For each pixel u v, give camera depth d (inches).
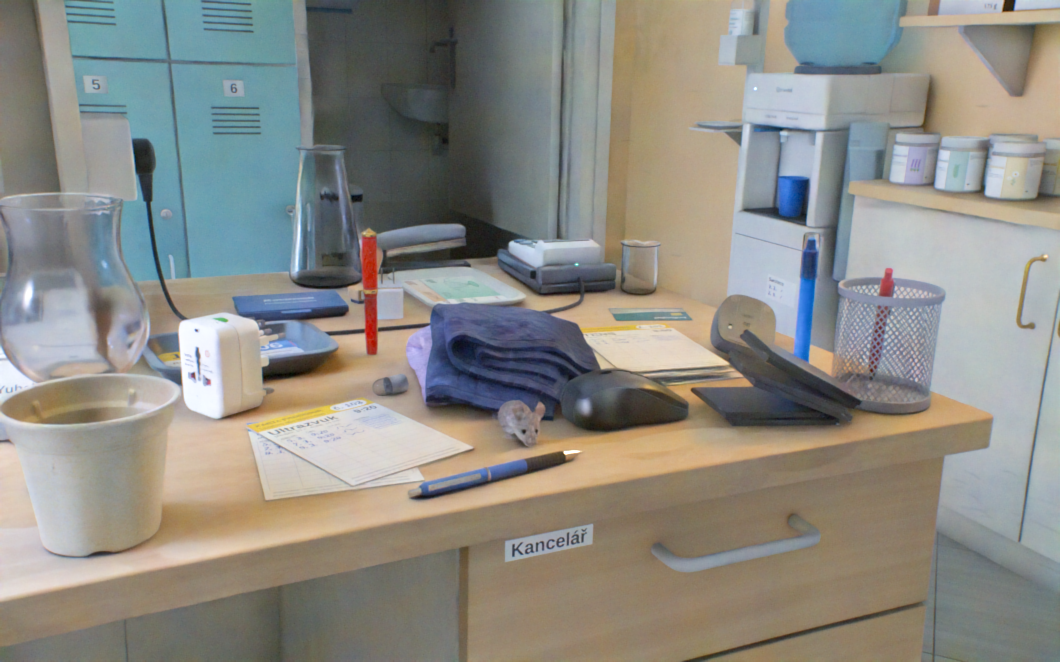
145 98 104.45
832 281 99.72
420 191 208.37
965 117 96.87
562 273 48.94
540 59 150.36
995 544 86.97
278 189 112.03
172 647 52.72
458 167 180.71
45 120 44.32
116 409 25.85
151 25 103.10
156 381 25.60
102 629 50.99
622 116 147.91
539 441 31.09
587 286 49.56
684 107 136.25
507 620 29.35
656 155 143.36
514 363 33.78
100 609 23.23
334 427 31.65
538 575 29.41
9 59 43.29
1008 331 80.37
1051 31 88.87
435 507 26.57
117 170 42.59
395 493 27.36
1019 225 78.65
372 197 204.47
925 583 36.50
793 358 33.41
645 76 143.98
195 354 32.37
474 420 32.71
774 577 33.41
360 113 199.26
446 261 54.56
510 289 48.24
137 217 106.91
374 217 205.69
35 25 43.36
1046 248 76.89
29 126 44.14
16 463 29.07
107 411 25.83
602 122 146.13
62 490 23.26
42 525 23.94
